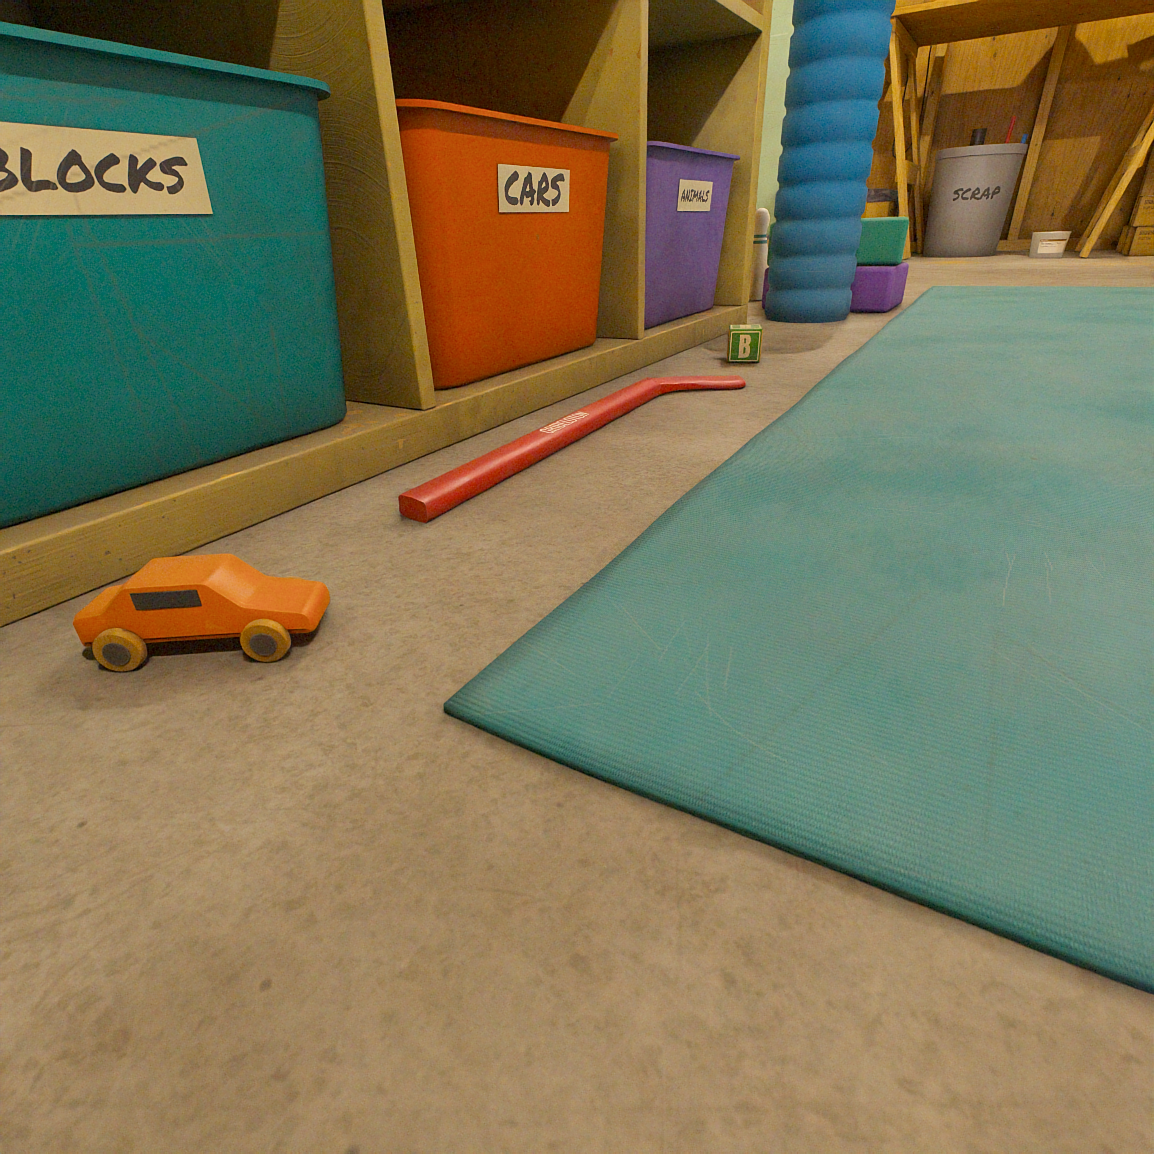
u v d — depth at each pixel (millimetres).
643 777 201
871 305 1166
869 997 147
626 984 151
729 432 543
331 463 439
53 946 164
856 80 933
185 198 343
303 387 436
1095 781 194
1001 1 2097
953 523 358
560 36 679
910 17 2229
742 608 287
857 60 925
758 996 148
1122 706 222
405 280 459
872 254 1148
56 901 175
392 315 477
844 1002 146
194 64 323
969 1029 140
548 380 634
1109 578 299
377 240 455
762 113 946
